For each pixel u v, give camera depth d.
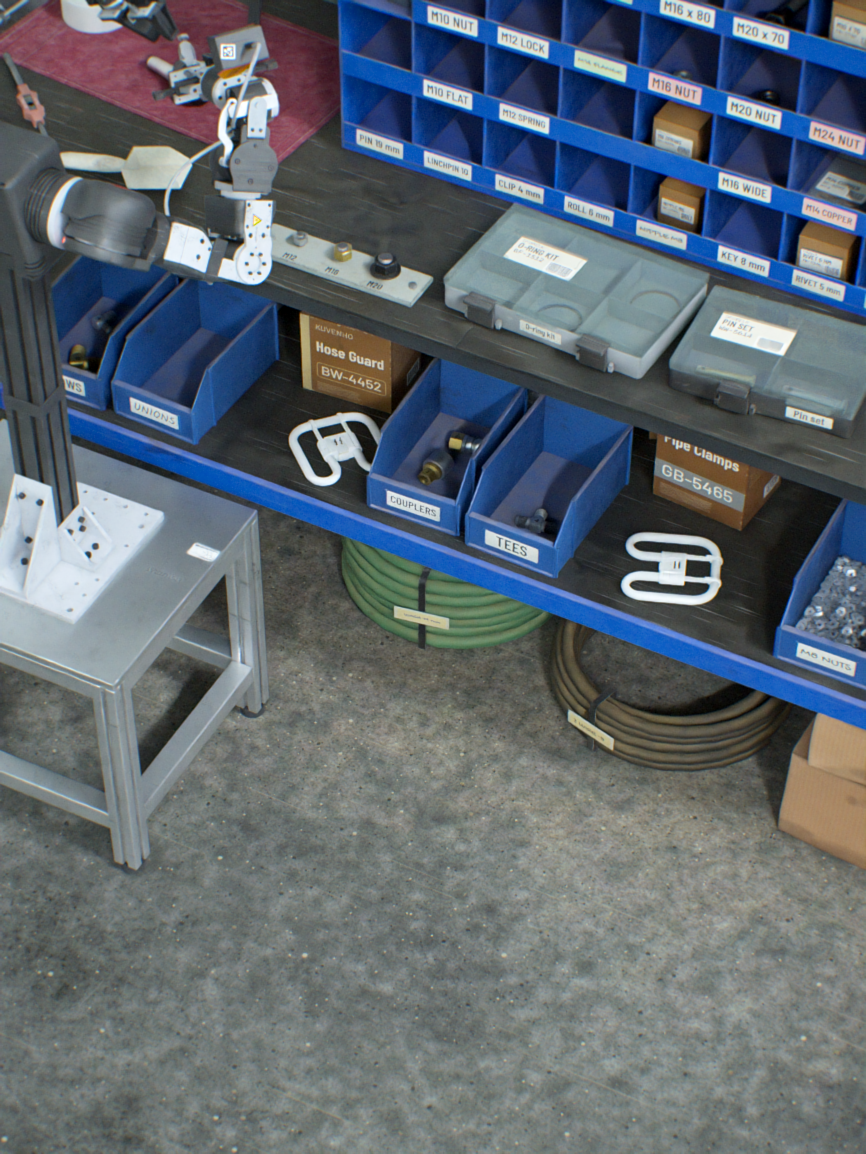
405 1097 4.120
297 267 3.957
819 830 4.408
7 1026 4.203
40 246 3.718
